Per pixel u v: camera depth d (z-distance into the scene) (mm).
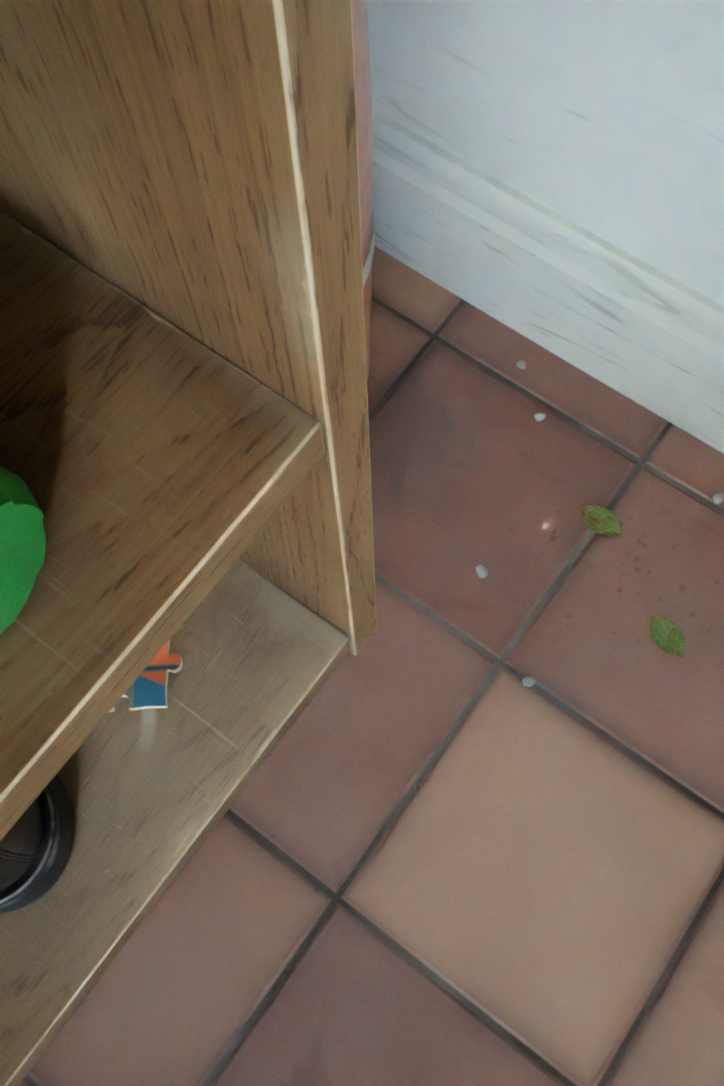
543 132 526
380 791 551
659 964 518
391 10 525
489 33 496
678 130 472
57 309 275
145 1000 515
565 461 623
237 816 547
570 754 557
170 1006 514
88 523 252
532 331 646
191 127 186
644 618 585
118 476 256
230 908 531
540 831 542
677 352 574
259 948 523
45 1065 505
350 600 398
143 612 243
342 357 242
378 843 541
